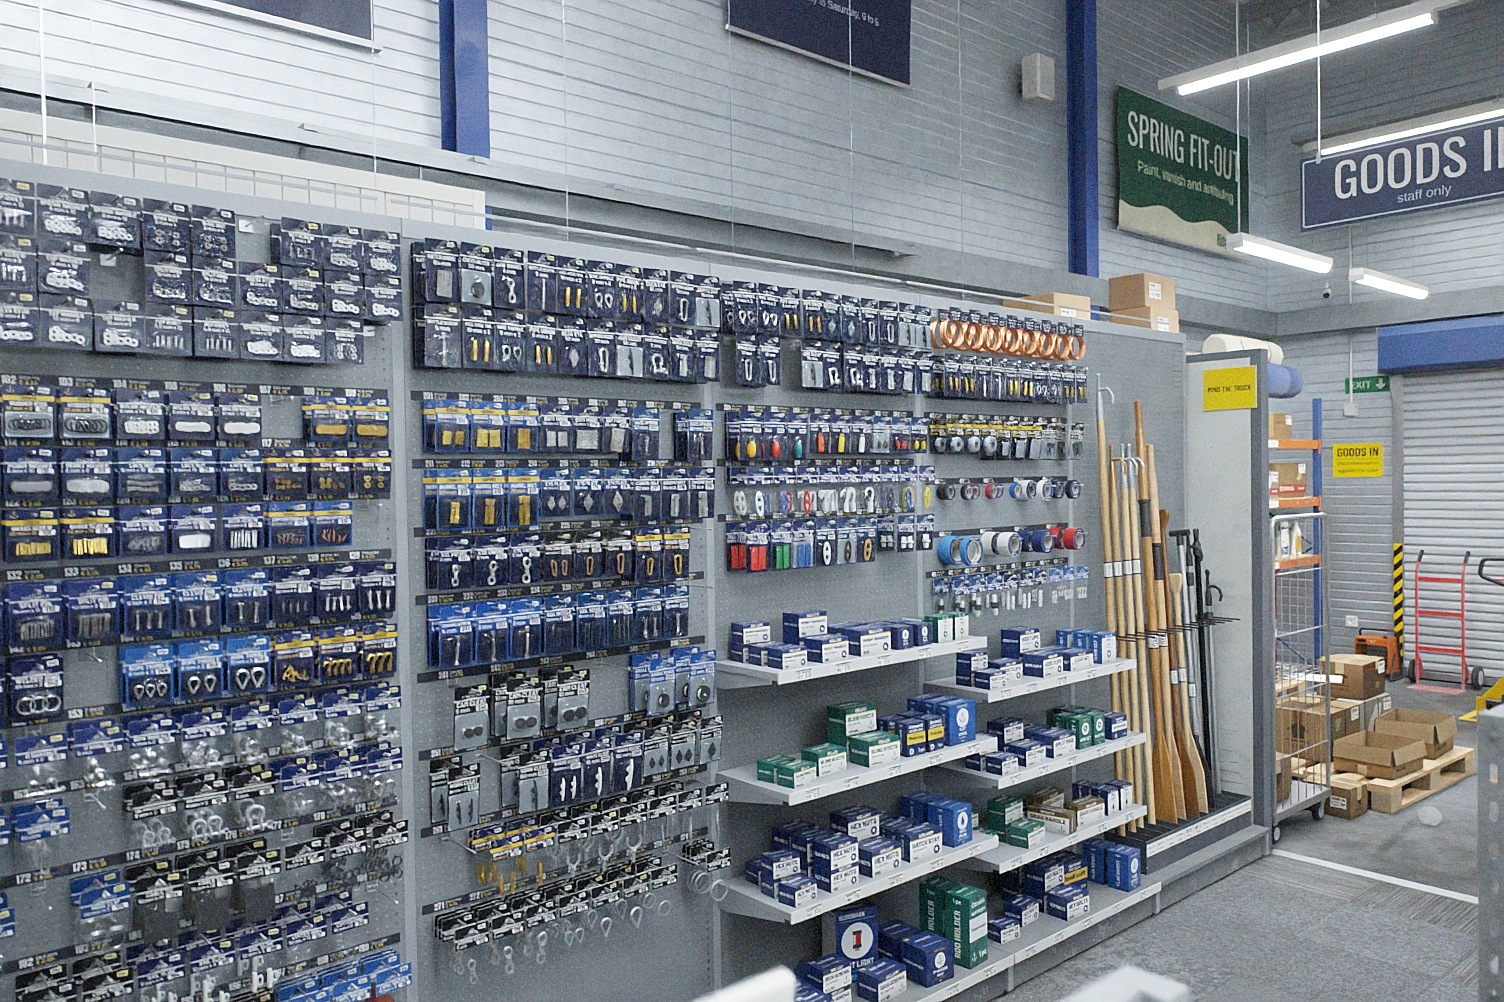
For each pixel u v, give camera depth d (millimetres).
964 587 4099
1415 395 9450
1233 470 5290
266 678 2495
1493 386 9014
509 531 2989
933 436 4143
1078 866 4399
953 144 7366
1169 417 5313
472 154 4905
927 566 4138
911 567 4079
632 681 3247
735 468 3466
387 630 2631
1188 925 4423
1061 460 4715
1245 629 5266
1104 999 783
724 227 5850
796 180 6428
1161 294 7462
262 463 2501
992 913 4200
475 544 2828
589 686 3028
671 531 3235
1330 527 10060
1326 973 3982
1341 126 9526
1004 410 4449
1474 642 9162
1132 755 5103
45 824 2198
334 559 2679
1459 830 5525
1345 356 9926
